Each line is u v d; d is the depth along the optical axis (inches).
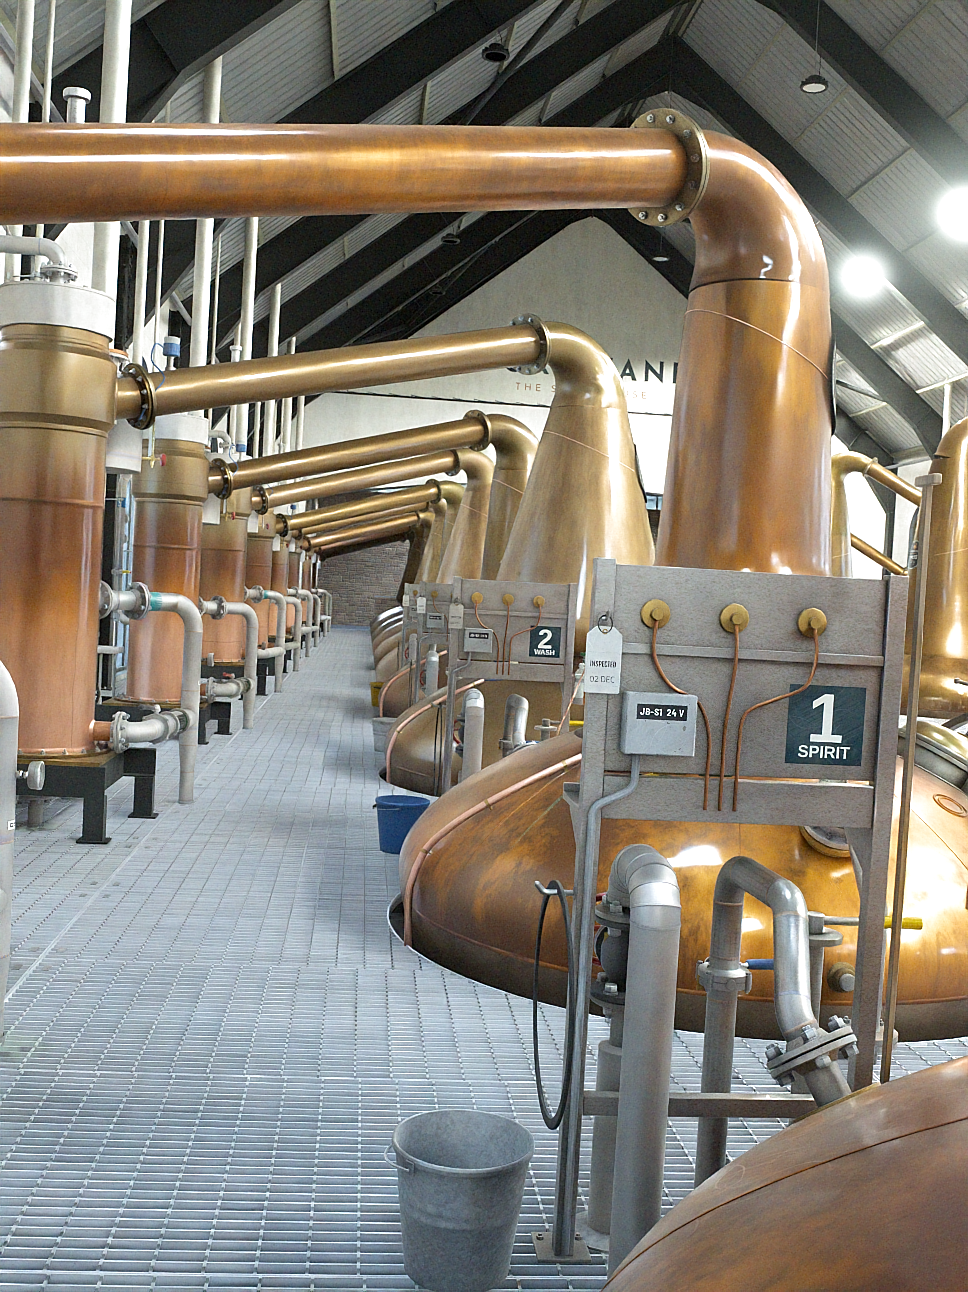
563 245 1217.13
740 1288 57.62
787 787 99.76
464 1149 102.56
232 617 563.60
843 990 153.41
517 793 187.76
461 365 322.29
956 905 162.87
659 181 179.35
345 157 143.03
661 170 178.62
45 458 245.78
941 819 177.77
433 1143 102.01
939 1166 59.25
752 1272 58.36
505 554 358.08
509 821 181.32
